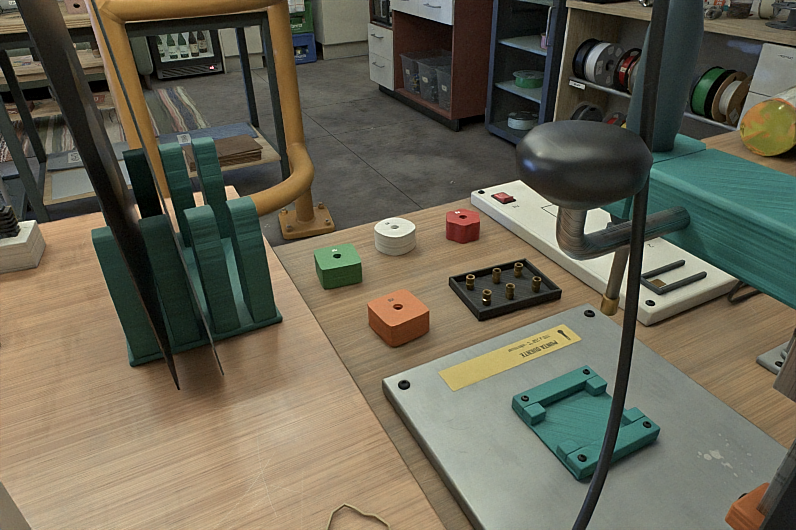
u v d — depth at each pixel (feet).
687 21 0.727
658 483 1.064
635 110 0.811
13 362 1.205
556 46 9.139
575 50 9.044
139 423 1.053
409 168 10.042
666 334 1.495
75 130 0.831
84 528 0.873
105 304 1.381
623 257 0.950
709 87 7.049
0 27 6.244
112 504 0.908
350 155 10.638
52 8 1.172
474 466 1.104
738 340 1.469
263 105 13.562
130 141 5.327
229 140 8.877
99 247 1.057
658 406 1.228
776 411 1.261
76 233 1.697
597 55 8.559
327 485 0.931
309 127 12.089
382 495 0.913
